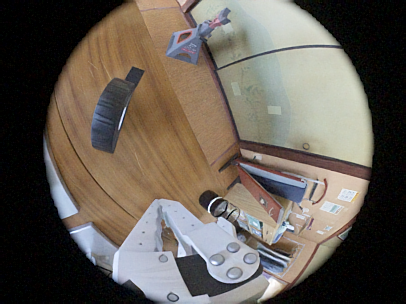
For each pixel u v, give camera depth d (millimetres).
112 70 111
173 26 665
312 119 605
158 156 188
